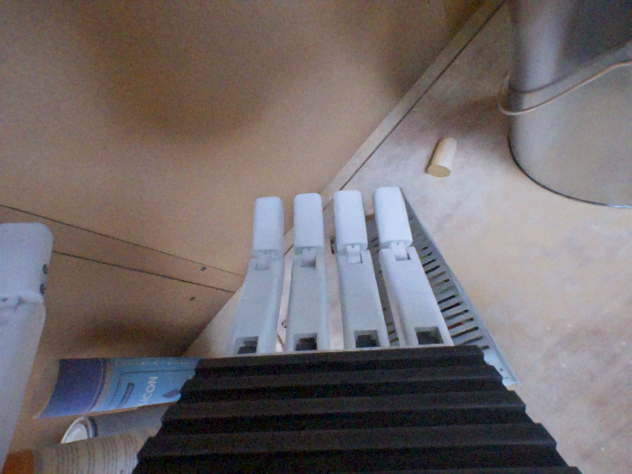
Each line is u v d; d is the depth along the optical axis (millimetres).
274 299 103
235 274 401
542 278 219
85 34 188
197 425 53
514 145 243
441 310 230
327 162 369
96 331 333
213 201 314
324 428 51
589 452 174
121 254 293
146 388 320
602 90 136
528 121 195
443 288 230
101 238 273
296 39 260
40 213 234
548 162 208
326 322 93
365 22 286
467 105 313
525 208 242
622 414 172
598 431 175
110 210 262
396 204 124
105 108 217
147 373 325
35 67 185
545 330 207
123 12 192
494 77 306
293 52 266
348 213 124
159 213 289
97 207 254
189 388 61
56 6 175
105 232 271
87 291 297
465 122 306
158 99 231
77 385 271
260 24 238
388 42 313
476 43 336
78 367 280
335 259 340
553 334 203
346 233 120
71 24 183
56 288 278
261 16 235
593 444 174
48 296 278
